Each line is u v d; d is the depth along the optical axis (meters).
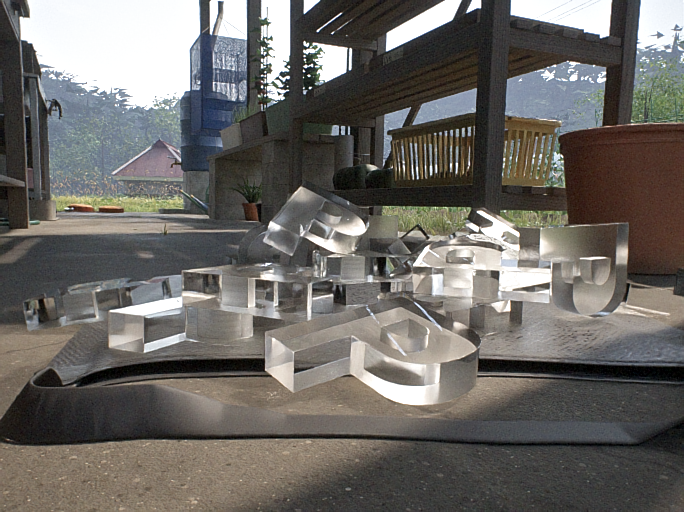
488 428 0.272
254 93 4.075
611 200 0.968
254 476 0.225
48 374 0.298
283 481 0.221
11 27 1.815
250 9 4.007
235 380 0.345
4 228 2.047
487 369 0.374
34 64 4.686
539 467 0.238
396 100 1.985
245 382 0.341
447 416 0.292
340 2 1.834
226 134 3.763
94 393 0.263
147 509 0.200
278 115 2.767
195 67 4.270
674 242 0.950
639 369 0.386
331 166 2.668
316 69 2.636
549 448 0.257
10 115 1.993
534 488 0.220
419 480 0.224
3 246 1.281
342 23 2.142
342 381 0.347
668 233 0.946
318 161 2.635
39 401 0.259
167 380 0.343
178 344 0.397
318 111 2.232
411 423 0.276
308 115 2.260
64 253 1.143
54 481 0.219
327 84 1.988
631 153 0.936
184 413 0.266
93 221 2.903
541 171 1.421
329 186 2.680
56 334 0.456
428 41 1.408
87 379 0.341
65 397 0.260
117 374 0.352
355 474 0.228
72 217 3.477
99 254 1.132
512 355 0.384
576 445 0.261
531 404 0.313
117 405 0.262
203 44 4.062
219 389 0.328
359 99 1.965
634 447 0.260
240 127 3.426
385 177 1.837
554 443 0.260
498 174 1.181
